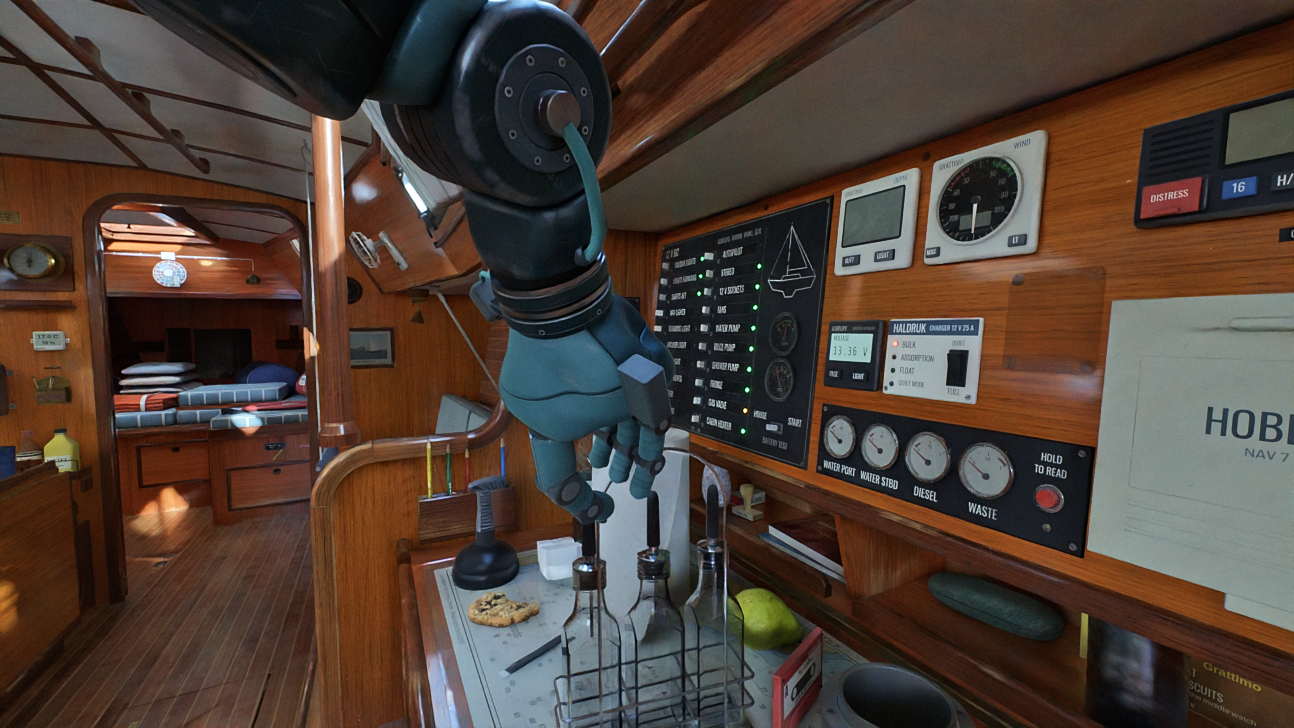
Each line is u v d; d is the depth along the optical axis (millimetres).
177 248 3731
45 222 2277
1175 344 362
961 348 518
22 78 1567
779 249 775
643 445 370
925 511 544
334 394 862
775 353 764
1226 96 372
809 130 550
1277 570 313
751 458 797
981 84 448
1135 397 378
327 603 870
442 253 1979
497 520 968
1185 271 383
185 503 3743
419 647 607
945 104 488
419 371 2991
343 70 158
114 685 1875
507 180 202
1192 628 357
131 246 3619
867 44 383
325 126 838
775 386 756
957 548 501
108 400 2394
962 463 507
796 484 695
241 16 132
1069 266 448
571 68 204
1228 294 363
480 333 3135
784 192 781
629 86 561
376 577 912
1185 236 385
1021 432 470
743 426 815
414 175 1207
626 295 1105
